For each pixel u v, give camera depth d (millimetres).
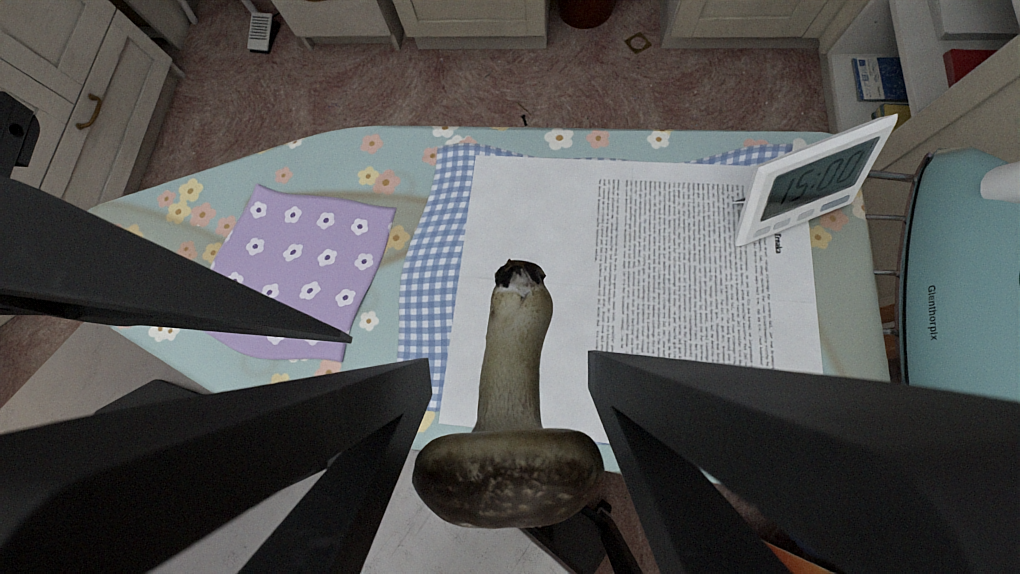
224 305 80
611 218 404
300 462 51
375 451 75
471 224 416
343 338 90
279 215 439
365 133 458
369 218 429
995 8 1005
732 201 397
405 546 474
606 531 896
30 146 109
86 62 1310
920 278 357
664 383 56
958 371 312
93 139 1350
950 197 356
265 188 449
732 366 60
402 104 1541
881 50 1271
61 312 100
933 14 1042
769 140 412
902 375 352
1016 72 744
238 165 462
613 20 1557
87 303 75
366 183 441
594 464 74
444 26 1421
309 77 1617
